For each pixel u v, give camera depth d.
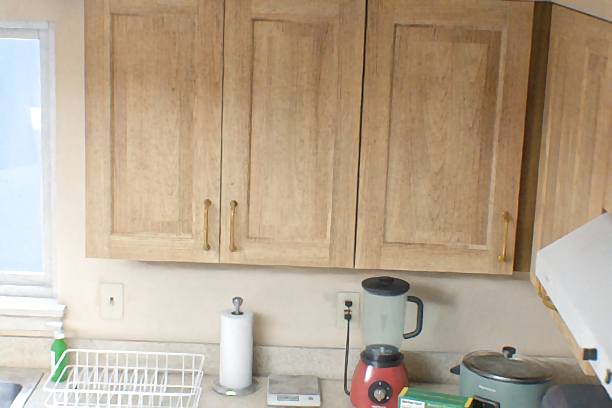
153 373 3.742
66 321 3.733
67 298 3.715
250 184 3.297
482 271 3.345
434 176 3.283
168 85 3.227
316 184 3.290
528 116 3.274
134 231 3.329
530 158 3.302
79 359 3.741
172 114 3.245
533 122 3.278
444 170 3.279
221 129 3.254
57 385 3.617
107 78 3.222
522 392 3.329
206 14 3.181
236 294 3.710
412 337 3.519
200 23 3.186
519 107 3.236
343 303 3.709
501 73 3.217
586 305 2.138
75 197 3.640
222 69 3.215
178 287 3.706
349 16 3.181
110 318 3.730
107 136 3.259
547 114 3.140
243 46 3.200
